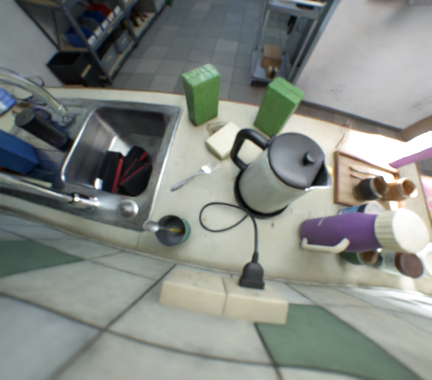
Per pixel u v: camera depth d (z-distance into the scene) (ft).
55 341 0.286
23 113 1.293
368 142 1.737
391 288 1.234
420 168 4.897
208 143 1.570
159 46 6.622
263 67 5.497
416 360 0.425
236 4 8.048
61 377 0.229
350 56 3.544
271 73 5.109
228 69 6.103
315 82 4.587
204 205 1.502
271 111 1.425
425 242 0.572
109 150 2.115
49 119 1.747
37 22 3.876
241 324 0.532
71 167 1.700
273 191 0.955
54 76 4.664
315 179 0.966
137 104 1.845
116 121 2.109
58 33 4.429
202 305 0.585
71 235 1.361
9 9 3.472
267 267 1.343
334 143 1.718
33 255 0.672
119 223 1.434
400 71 3.533
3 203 1.484
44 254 0.728
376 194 1.259
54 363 0.247
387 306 0.819
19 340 0.274
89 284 0.582
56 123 1.812
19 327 0.298
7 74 0.656
